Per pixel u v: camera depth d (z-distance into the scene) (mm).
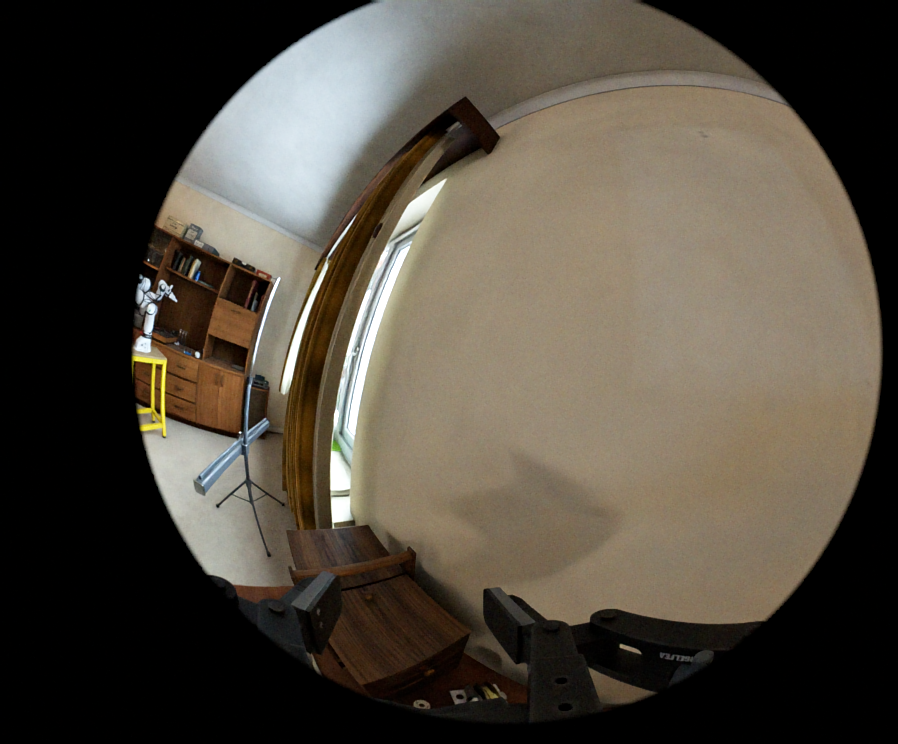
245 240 1129
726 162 161
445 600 229
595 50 227
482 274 384
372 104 501
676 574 107
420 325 449
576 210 310
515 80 444
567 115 436
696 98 183
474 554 239
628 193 264
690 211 202
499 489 255
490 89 499
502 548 224
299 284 1905
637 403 201
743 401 135
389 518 359
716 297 173
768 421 110
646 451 182
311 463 318
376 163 930
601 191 293
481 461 282
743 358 144
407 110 587
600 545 169
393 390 446
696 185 198
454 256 456
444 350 382
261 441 1304
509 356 304
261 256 1381
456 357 361
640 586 122
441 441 330
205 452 499
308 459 317
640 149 267
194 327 696
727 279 166
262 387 1424
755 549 62
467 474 287
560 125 431
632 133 285
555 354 268
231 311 1025
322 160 794
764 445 106
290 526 672
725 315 164
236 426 1015
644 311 220
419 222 1018
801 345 95
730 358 153
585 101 423
